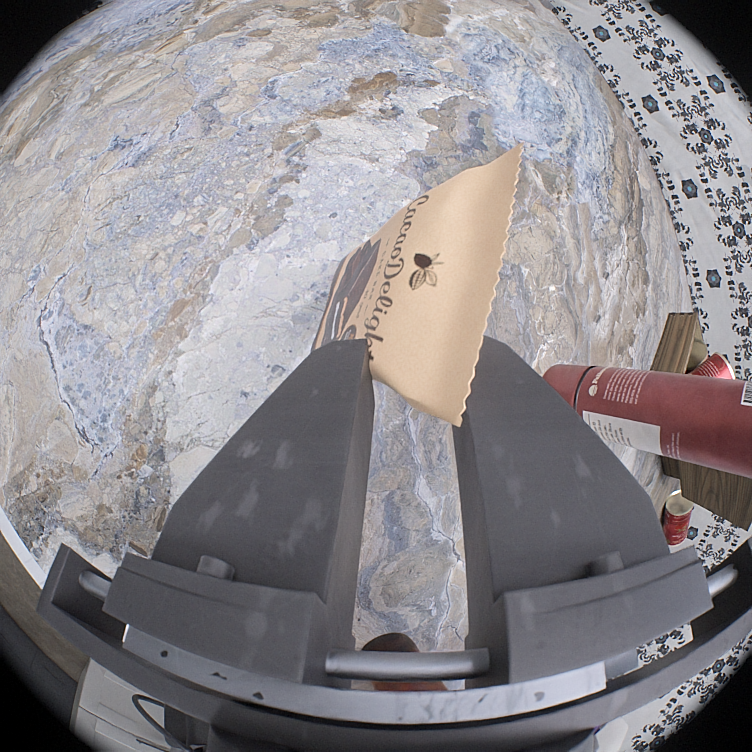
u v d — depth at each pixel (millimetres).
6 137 101
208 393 212
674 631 319
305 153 218
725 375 300
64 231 158
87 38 105
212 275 206
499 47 273
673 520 463
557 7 302
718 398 137
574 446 59
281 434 70
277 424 73
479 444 63
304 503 56
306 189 221
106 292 179
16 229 136
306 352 233
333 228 231
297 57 201
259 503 56
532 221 295
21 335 152
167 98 170
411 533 275
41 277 155
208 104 185
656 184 419
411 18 230
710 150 269
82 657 734
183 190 191
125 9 110
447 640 311
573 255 320
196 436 211
